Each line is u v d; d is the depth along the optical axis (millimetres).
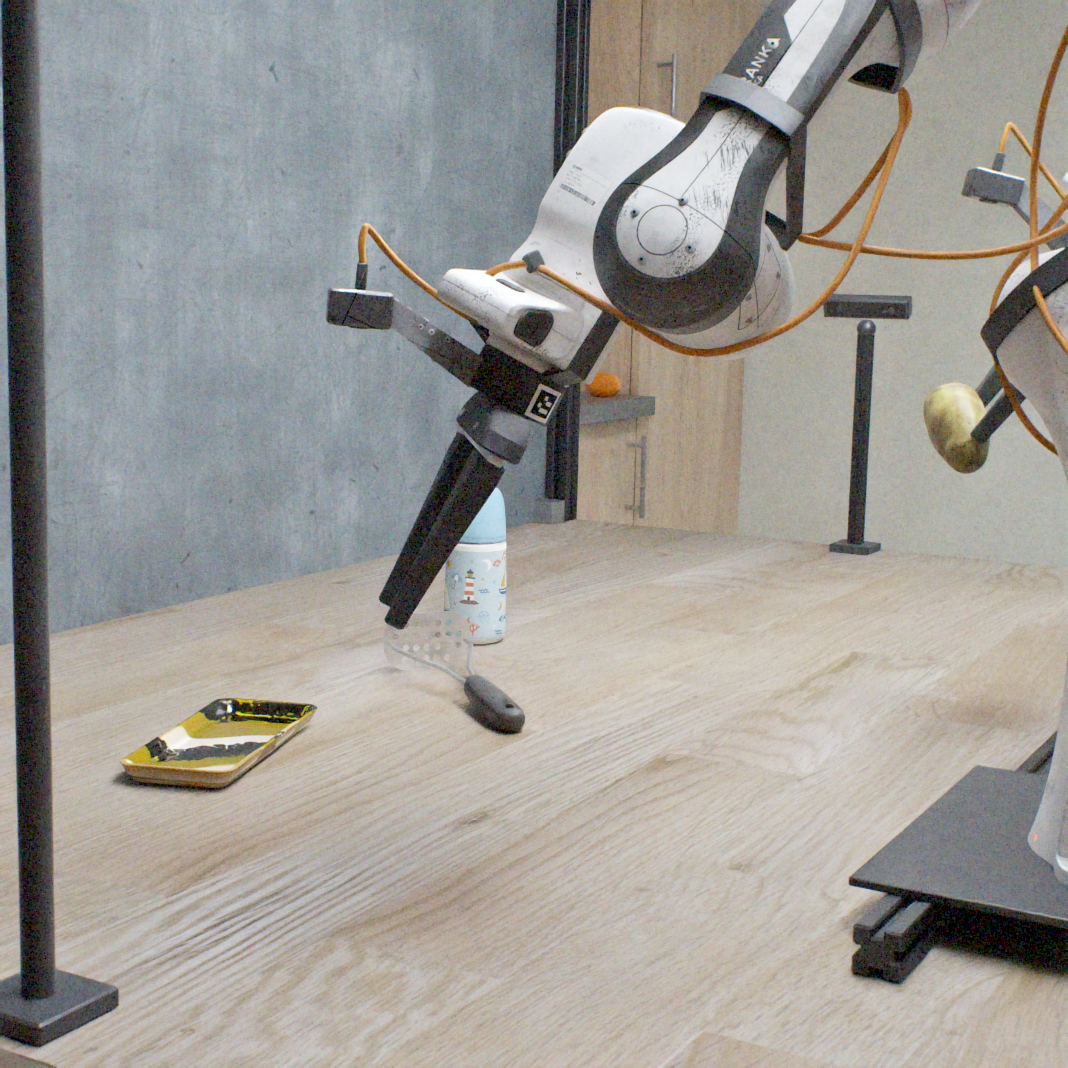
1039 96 3672
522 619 2004
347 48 2238
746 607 2108
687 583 2265
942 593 2234
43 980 909
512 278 1133
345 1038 899
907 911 1015
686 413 3776
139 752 1359
